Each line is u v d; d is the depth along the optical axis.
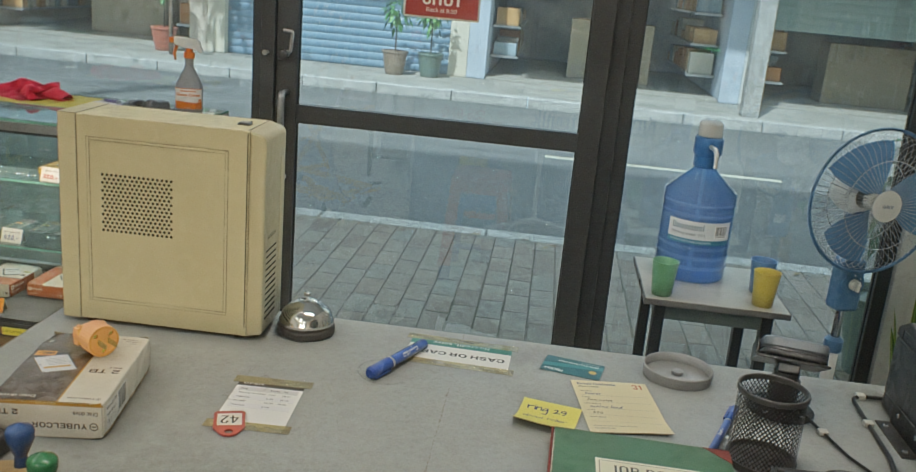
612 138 2.891
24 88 2.719
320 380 1.171
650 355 1.310
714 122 2.574
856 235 2.478
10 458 0.933
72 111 1.211
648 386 1.243
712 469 0.998
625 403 1.182
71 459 0.941
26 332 1.234
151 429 1.014
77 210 1.243
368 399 1.131
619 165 2.932
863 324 2.999
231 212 1.224
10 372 1.117
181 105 2.738
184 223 1.234
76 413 0.972
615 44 2.813
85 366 1.052
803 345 1.115
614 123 2.878
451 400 1.149
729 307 2.454
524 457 1.027
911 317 2.726
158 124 1.200
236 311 1.262
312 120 2.906
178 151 1.207
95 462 0.940
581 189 2.868
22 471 0.886
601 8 2.716
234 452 0.983
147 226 1.239
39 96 2.756
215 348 1.238
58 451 0.954
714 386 1.262
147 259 1.253
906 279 2.902
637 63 2.841
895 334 2.786
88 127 1.210
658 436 1.104
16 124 2.416
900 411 1.168
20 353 1.170
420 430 1.066
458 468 0.991
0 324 2.584
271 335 1.298
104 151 1.217
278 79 2.882
